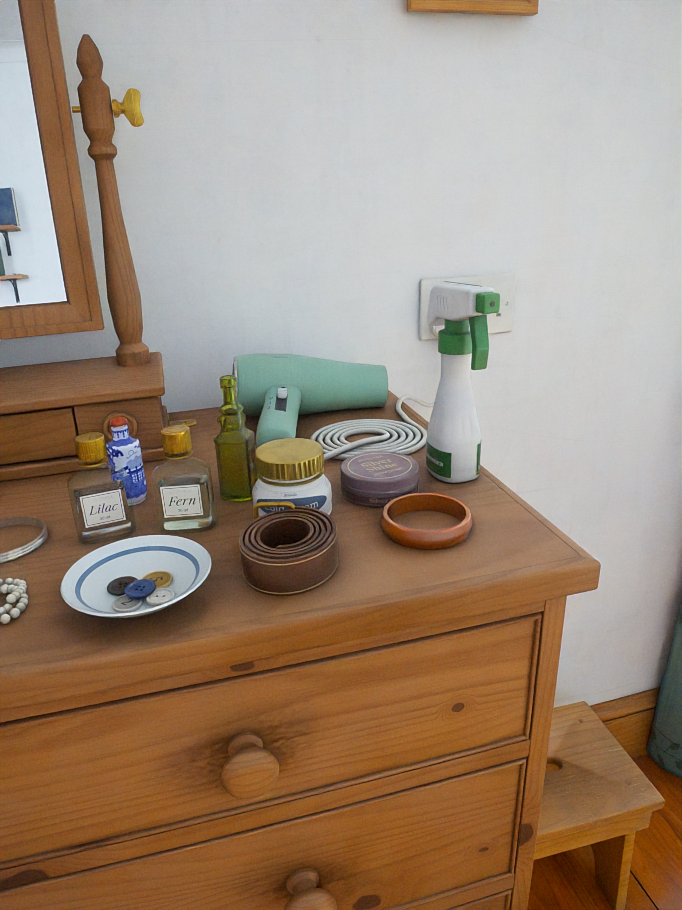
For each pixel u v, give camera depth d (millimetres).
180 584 473
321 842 546
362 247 875
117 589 469
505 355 990
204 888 530
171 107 758
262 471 543
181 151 778
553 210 927
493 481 626
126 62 730
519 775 581
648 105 907
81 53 638
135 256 806
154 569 494
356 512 579
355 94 805
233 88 768
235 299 857
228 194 809
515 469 1069
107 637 428
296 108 793
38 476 678
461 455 611
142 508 602
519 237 928
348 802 534
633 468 1134
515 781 583
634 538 1194
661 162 943
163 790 482
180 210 801
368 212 861
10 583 485
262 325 878
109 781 466
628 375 1062
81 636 430
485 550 511
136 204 786
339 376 802
